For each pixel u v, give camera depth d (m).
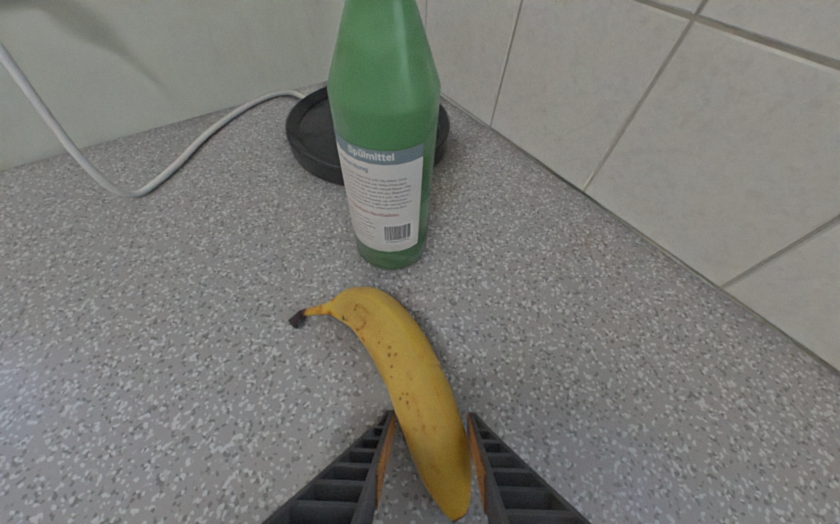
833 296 0.208
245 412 0.195
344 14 0.134
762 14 0.177
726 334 0.239
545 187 0.327
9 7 0.255
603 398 0.208
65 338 0.217
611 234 0.293
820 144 0.182
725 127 0.212
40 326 0.221
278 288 0.246
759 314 0.246
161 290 0.241
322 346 0.221
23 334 0.217
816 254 0.205
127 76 0.323
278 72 0.403
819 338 0.224
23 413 0.190
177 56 0.335
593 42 0.252
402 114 0.149
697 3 0.196
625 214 0.297
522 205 0.310
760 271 0.233
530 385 0.211
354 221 0.228
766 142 0.200
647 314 0.246
